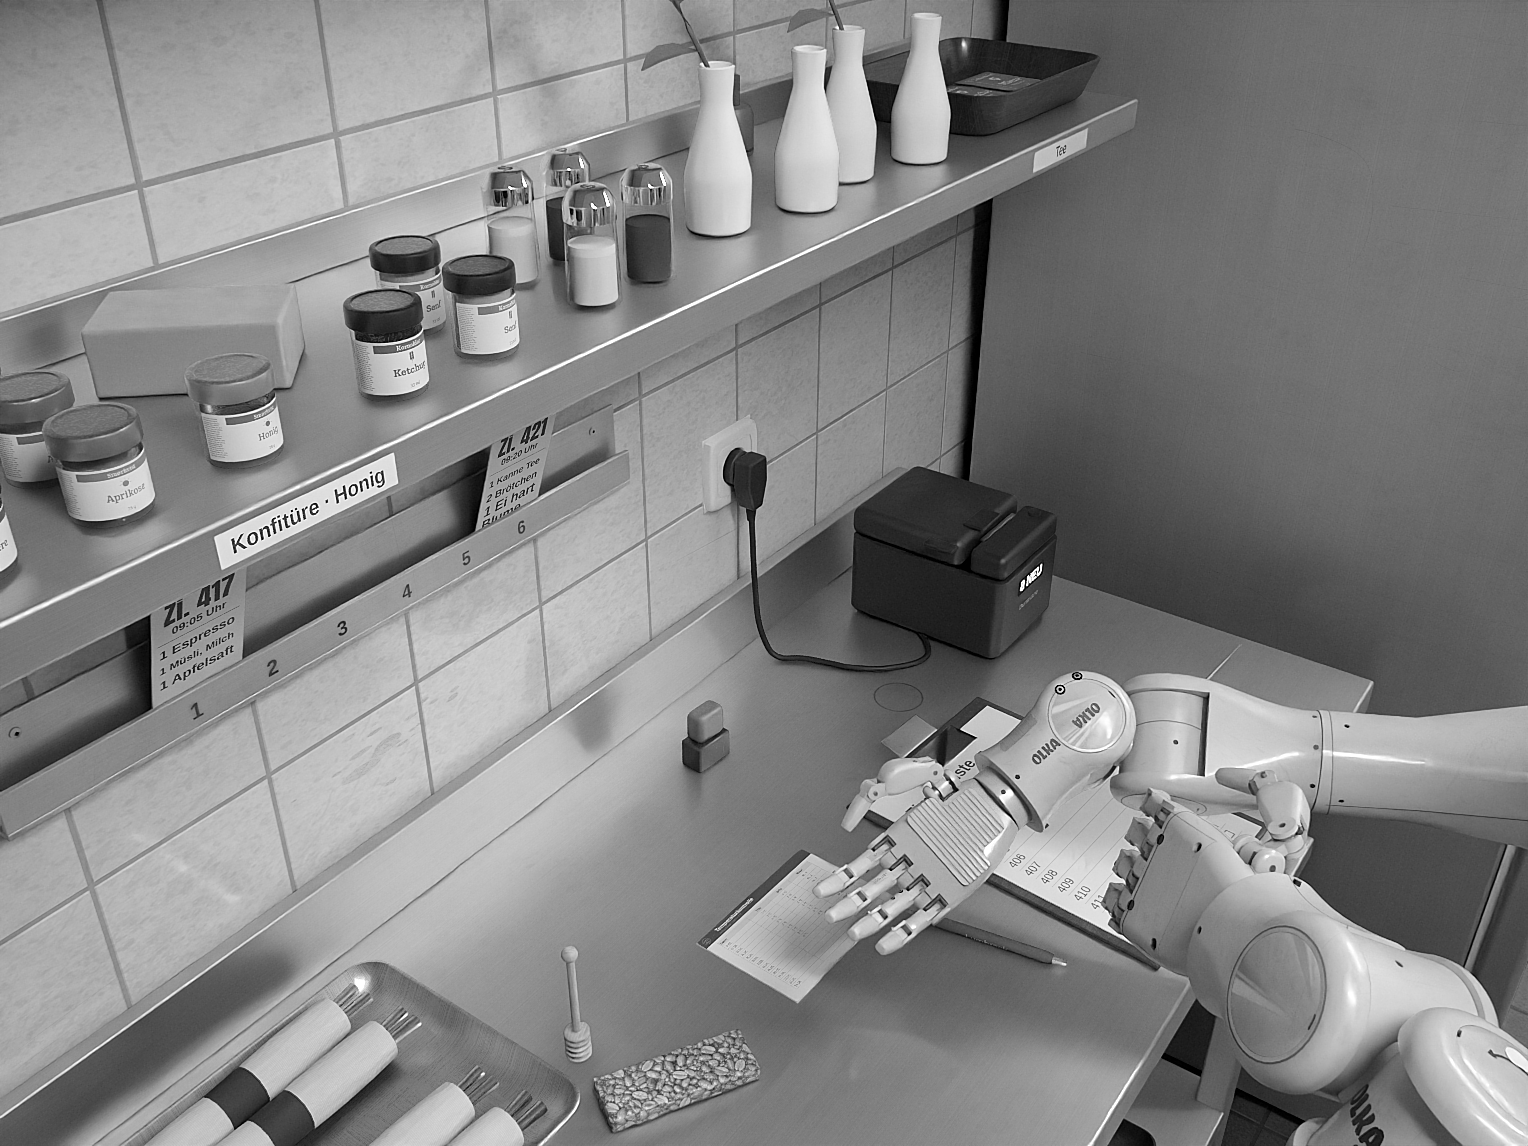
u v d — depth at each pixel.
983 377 1.823
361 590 1.096
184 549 0.656
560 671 1.354
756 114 1.310
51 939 0.970
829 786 1.379
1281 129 1.484
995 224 1.723
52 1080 0.980
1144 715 1.121
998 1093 1.072
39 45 0.785
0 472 0.710
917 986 1.162
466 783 1.256
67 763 0.908
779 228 1.052
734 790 1.374
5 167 0.790
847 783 1.383
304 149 0.947
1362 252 1.488
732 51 1.284
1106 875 1.267
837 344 1.592
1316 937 0.610
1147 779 1.092
